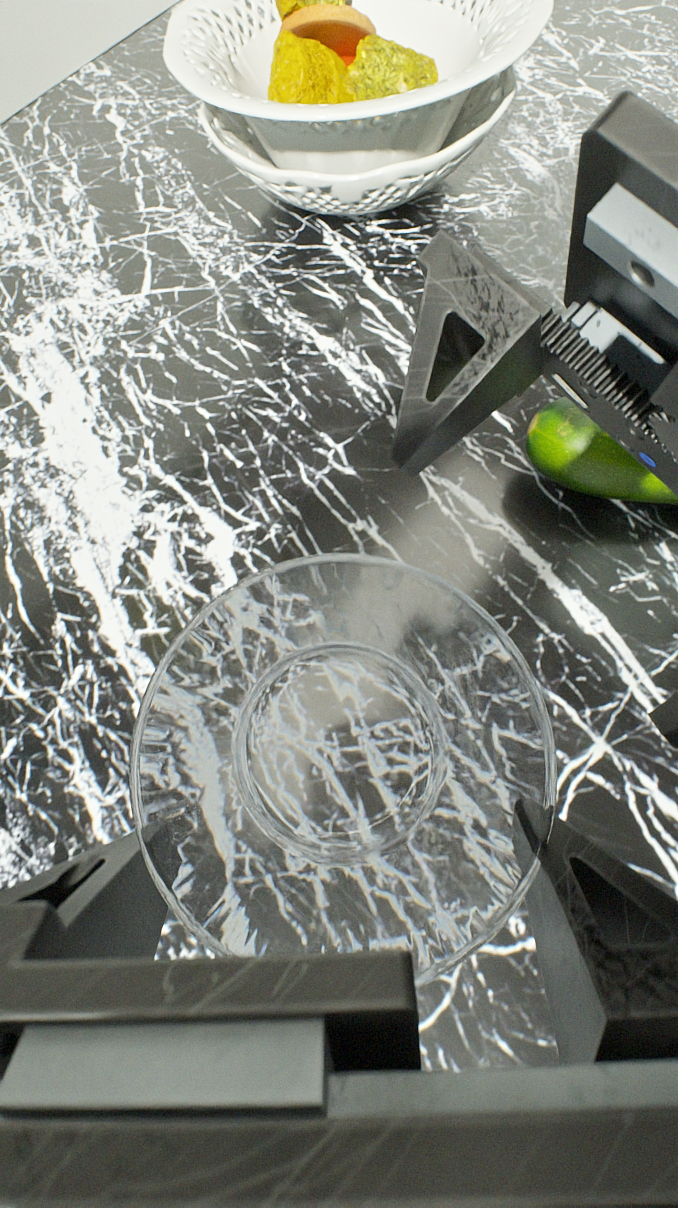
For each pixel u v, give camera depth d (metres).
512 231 0.377
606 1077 0.059
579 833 0.109
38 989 0.067
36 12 0.480
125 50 0.539
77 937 0.085
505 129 0.423
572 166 0.398
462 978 0.215
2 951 0.073
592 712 0.249
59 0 0.489
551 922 0.101
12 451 0.346
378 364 0.342
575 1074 0.060
